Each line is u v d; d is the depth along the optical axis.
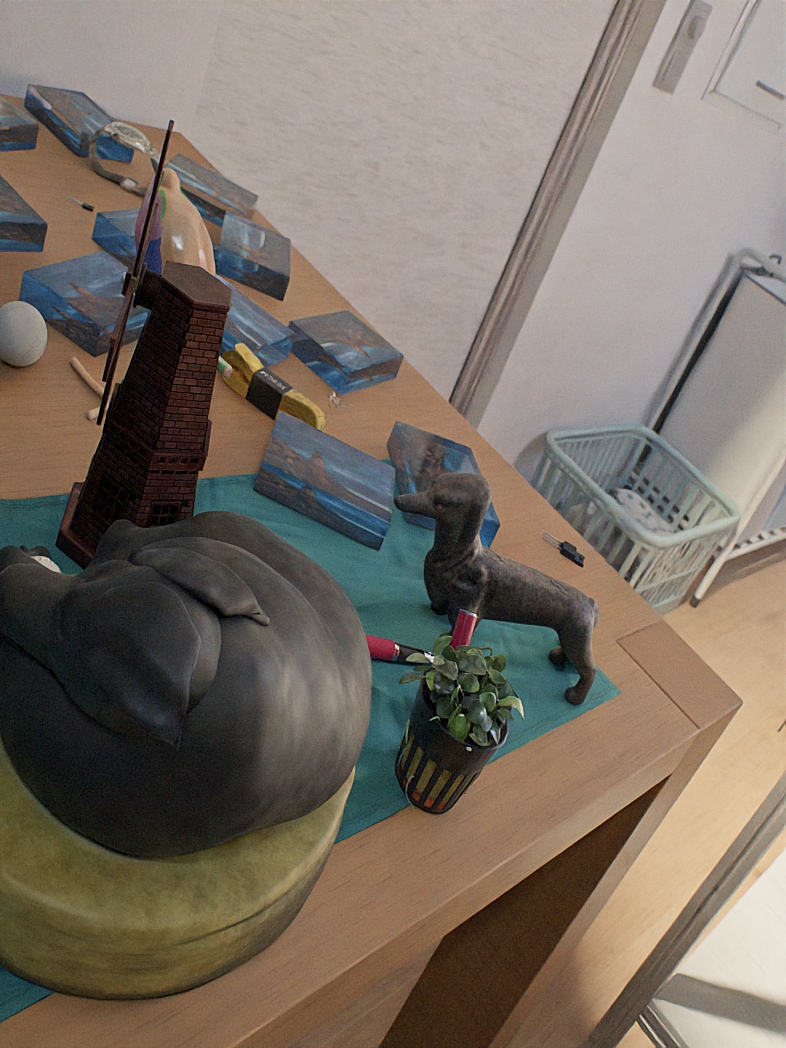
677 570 2.555
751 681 2.595
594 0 1.784
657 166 2.098
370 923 0.456
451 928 0.525
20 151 0.952
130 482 0.527
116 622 0.324
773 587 3.144
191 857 0.388
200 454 0.532
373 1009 1.365
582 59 1.855
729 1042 1.278
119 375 0.722
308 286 1.024
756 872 1.986
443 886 0.493
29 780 0.365
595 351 2.386
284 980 0.415
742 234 2.583
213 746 0.339
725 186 2.364
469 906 0.525
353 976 0.446
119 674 0.321
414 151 1.686
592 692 0.685
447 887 0.494
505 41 1.686
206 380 0.516
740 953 1.415
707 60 1.999
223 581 0.349
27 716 0.355
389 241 1.773
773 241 2.749
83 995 0.369
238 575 0.383
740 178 2.394
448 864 0.506
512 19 1.668
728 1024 1.301
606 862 0.782
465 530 0.609
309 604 0.416
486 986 0.888
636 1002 1.293
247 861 0.398
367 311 1.842
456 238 1.901
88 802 0.352
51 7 1.061
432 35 1.565
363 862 0.482
